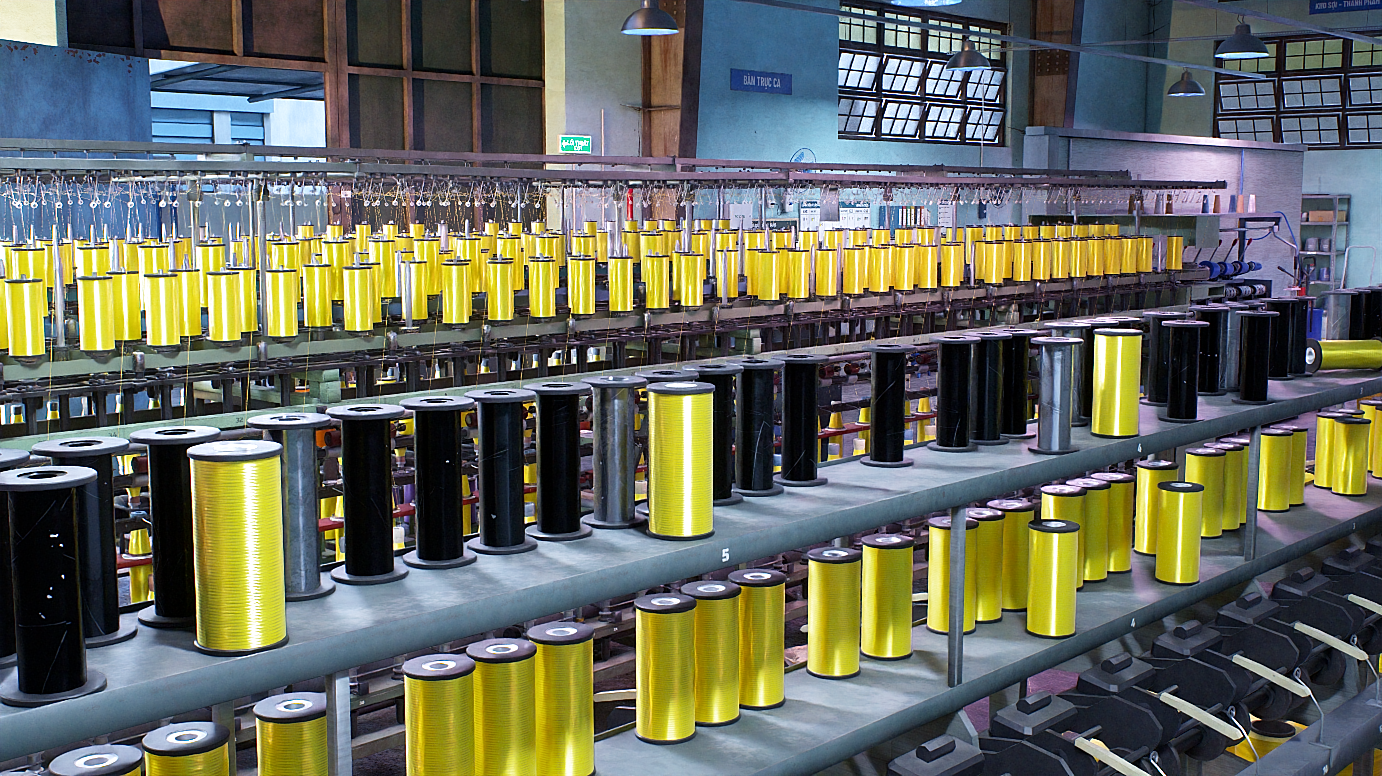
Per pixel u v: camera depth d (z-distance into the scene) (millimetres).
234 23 10540
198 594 1330
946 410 2405
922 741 2214
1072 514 2686
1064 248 6955
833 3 14953
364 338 4173
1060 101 17635
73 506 1206
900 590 2288
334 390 4079
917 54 16221
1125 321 2770
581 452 5092
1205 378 3096
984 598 2492
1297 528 3225
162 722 3922
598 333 5070
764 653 2066
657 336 5000
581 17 12515
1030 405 8520
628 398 1837
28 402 3508
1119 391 2523
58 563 1197
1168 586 2740
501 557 1690
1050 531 2389
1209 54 19346
